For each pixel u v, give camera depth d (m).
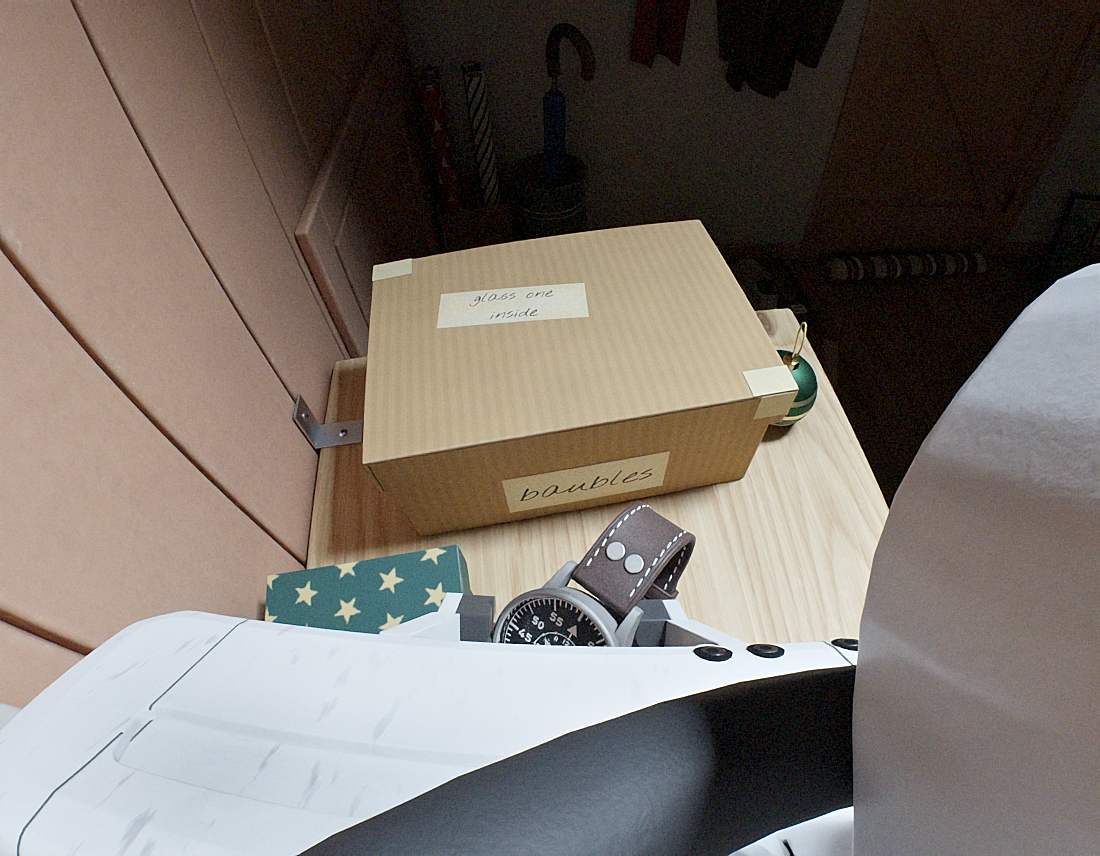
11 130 0.144
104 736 0.063
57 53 0.161
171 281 0.264
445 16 1.034
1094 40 1.006
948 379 1.426
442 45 1.089
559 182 1.219
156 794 0.055
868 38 1.100
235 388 0.331
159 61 0.237
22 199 0.154
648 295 0.371
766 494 0.409
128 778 0.056
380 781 0.069
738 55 1.078
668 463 0.375
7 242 0.150
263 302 0.380
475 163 1.362
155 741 0.068
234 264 0.337
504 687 0.092
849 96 1.241
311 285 0.484
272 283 0.397
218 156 0.313
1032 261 1.712
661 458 0.367
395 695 0.087
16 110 0.144
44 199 0.167
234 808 0.056
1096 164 1.393
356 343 0.563
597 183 1.457
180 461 0.262
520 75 1.176
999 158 1.430
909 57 1.168
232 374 0.329
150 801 0.053
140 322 0.236
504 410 0.321
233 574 0.300
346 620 0.287
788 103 1.278
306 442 0.441
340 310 0.522
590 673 0.098
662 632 0.143
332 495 0.427
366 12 0.717
